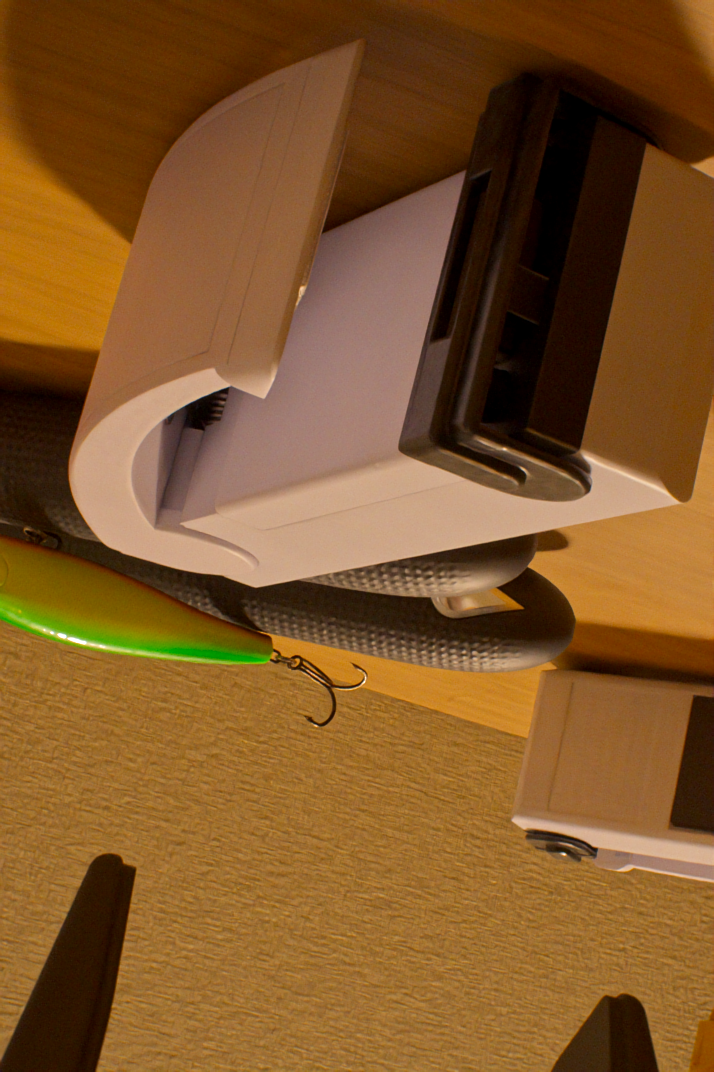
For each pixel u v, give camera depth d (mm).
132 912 1049
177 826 1065
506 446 196
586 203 201
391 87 218
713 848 423
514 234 198
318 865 1090
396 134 229
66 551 382
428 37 206
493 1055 1111
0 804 1033
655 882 1163
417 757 1121
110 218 272
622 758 434
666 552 359
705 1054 322
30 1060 135
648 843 431
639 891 1158
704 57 197
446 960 1109
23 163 260
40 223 279
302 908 1084
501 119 205
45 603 346
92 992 141
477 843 1126
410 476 219
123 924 147
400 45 209
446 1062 1100
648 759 432
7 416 344
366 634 371
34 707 1047
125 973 1043
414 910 1107
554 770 438
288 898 1082
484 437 194
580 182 202
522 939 1127
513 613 365
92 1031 139
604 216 202
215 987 1059
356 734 1110
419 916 1107
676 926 1164
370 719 1114
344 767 1104
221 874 1070
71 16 219
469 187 207
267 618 376
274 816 1086
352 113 226
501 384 201
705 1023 327
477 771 1132
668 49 197
